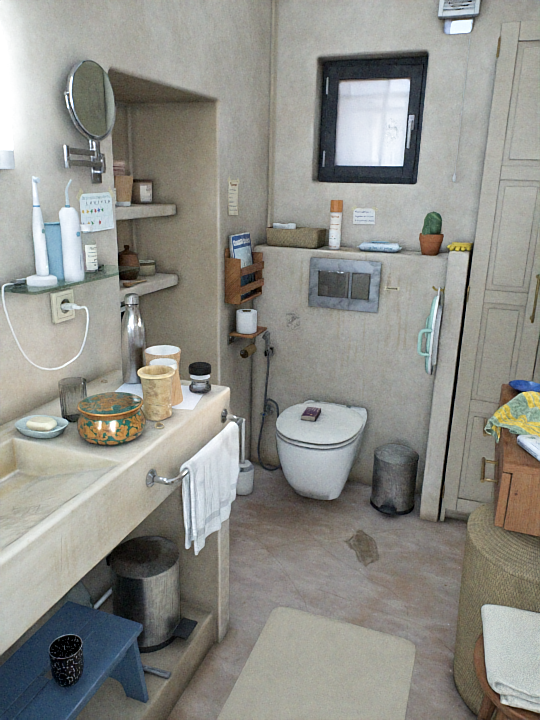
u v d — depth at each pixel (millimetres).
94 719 1497
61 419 1414
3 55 1234
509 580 1477
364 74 2705
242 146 2550
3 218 1353
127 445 1332
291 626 1977
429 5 2450
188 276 2546
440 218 2545
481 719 1461
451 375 2413
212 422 1631
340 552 2386
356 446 2505
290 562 2317
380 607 2084
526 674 1202
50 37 1420
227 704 1681
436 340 2347
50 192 1485
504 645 1274
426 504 2607
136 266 2379
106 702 1546
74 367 1660
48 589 1045
